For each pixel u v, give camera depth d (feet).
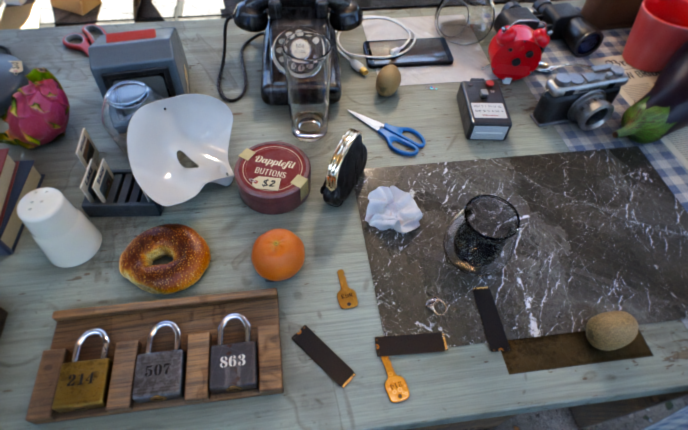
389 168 2.145
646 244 1.914
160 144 1.938
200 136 2.073
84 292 1.736
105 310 1.624
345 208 2.003
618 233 1.945
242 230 1.922
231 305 1.688
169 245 1.772
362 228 1.935
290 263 1.677
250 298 1.678
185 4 7.652
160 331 1.622
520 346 1.641
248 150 2.022
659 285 1.798
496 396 1.536
